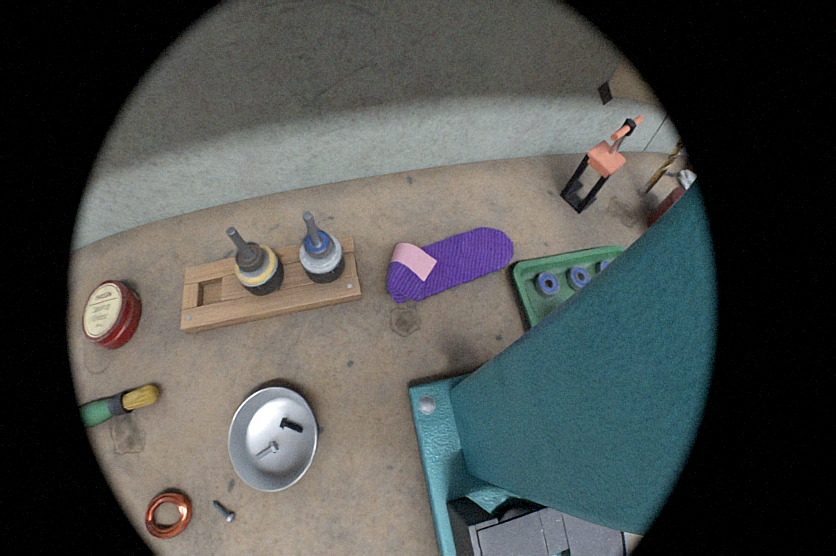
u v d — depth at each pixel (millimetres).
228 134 326
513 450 157
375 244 388
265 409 309
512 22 274
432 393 298
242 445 287
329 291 343
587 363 90
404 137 389
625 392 75
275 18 234
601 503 87
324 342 339
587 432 93
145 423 299
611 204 424
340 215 405
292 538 265
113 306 315
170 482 278
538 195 425
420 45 287
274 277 318
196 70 253
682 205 51
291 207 409
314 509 276
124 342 329
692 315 52
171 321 345
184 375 321
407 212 408
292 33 251
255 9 221
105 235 395
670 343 59
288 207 409
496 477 189
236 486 281
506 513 247
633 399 72
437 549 264
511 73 330
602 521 88
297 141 360
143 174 334
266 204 411
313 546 263
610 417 82
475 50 299
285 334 341
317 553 261
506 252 380
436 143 408
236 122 316
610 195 431
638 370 69
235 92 286
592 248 392
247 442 295
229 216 404
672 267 56
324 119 342
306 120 337
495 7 258
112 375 317
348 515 275
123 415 301
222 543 260
